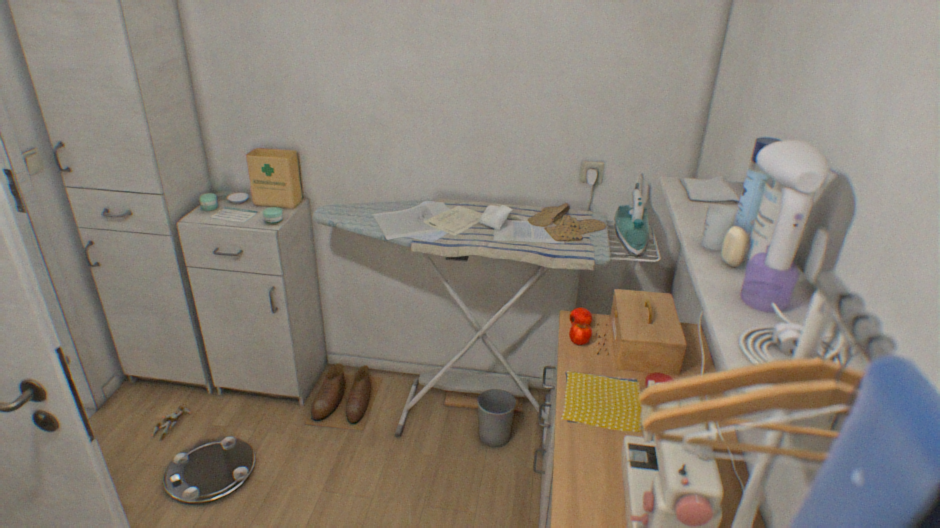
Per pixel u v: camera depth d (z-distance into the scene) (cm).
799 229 100.5
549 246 203.0
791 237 101.2
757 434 137.2
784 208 100.3
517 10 203.9
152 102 211.7
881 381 51.3
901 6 93.7
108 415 256.1
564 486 135.5
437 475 232.5
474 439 249.4
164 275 239.4
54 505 132.5
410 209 226.0
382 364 285.0
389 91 223.8
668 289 244.9
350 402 258.7
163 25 213.4
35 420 118.3
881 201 94.7
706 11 195.2
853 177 104.3
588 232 212.4
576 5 200.3
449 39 211.7
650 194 227.2
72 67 203.0
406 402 265.3
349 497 222.5
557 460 142.2
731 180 175.6
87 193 226.4
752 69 165.4
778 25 148.0
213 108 237.7
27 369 112.6
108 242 235.9
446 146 230.5
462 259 204.4
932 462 43.8
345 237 256.5
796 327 97.2
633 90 210.4
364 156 237.6
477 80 217.0
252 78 229.4
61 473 126.4
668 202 152.8
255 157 231.5
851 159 105.6
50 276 226.7
